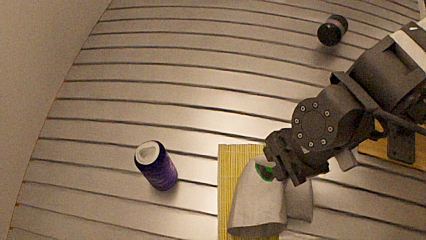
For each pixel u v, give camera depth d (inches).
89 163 23.80
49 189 23.25
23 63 18.60
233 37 27.02
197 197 23.62
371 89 12.25
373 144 24.73
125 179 23.66
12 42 16.22
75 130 24.33
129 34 26.57
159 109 24.89
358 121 12.31
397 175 25.22
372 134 14.16
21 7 15.28
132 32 26.85
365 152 24.55
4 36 15.02
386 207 24.15
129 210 23.22
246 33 26.84
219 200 23.28
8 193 21.55
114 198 23.83
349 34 27.50
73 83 25.29
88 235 22.72
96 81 25.88
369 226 23.80
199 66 26.08
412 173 24.84
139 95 25.12
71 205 23.09
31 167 23.55
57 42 21.98
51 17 19.51
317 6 28.15
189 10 27.36
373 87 12.06
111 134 24.34
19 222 22.59
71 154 23.90
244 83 25.65
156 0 27.68
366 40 27.48
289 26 27.27
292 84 25.83
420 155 24.83
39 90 22.13
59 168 23.63
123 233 22.89
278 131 16.02
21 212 22.76
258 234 22.39
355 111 11.36
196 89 25.37
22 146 22.11
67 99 25.35
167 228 23.11
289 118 25.16
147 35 26.54
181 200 23.53
